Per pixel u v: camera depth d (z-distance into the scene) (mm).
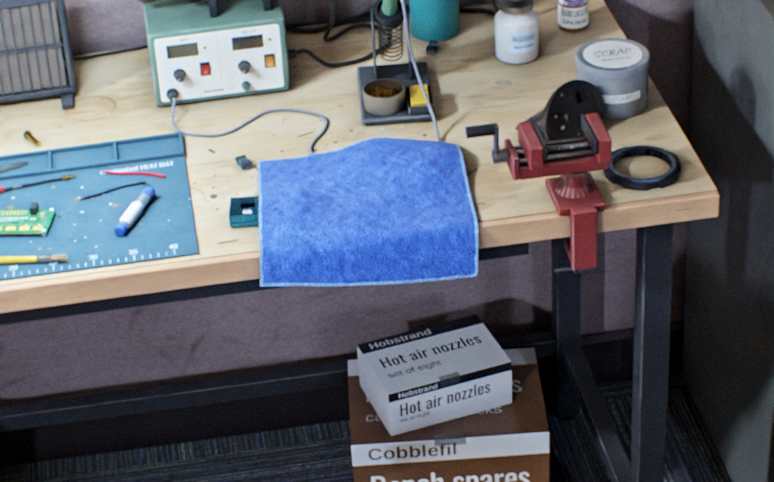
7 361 3141
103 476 3206
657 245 2497
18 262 2374
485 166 2521
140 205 2452
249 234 2412
